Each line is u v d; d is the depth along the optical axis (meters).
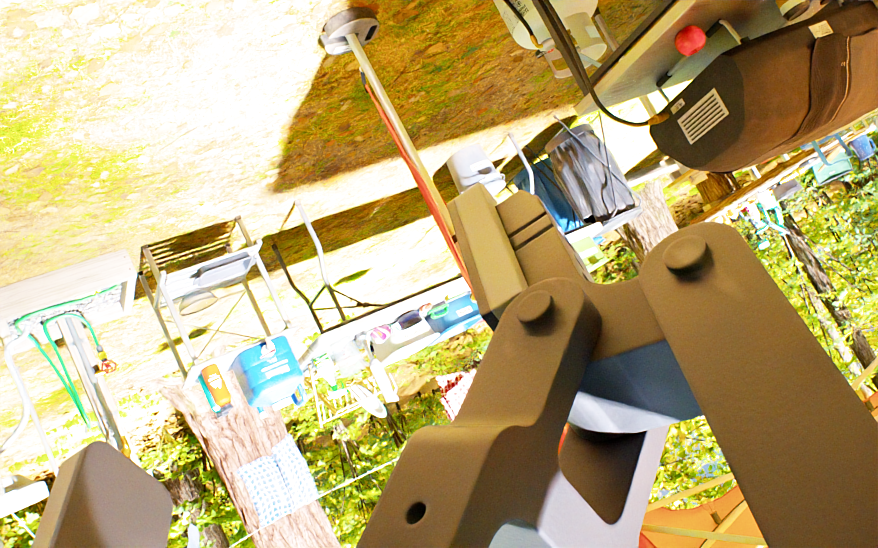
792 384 0.074
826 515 0.064
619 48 2.218
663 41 2.099
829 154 6.251
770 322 0.080
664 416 0.103
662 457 35.040
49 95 2.393
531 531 0.088
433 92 3.721
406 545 0.080
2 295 3.498
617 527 0.098
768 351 0.078
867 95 2.230
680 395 0.100
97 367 3.958
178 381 6.769
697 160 2.293
